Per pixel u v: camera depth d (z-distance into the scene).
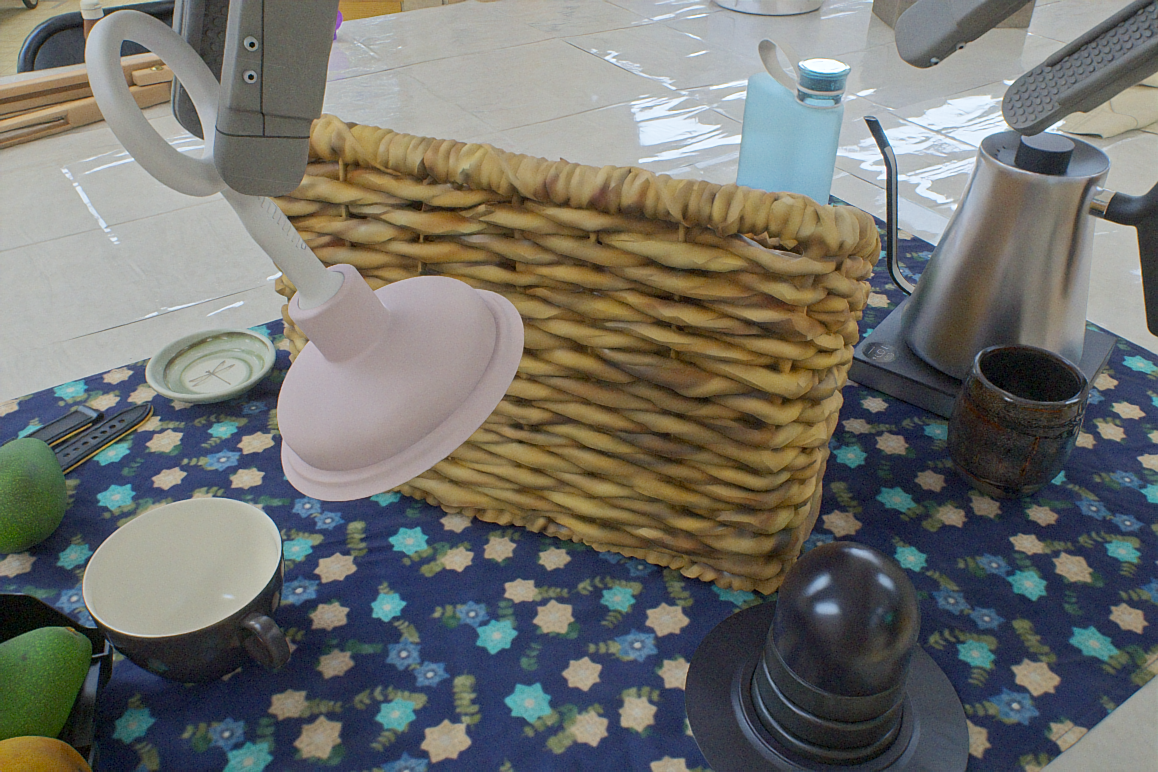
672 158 1.145
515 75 1.382
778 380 0.492
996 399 0.621
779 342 0.484
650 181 0.462
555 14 1.636
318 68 0.304
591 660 0.555
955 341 0.722
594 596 0.594
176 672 0.506
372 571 0.609
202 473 0.683
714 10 1.664
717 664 0.546
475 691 0.538
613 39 1.524
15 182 1.077
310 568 0.611
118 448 0.705
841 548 0.474
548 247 0.506
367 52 1.461
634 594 0.596
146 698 0.532
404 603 0.589
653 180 0.460
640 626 0.576
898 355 0.765
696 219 0.462
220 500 0.563
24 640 0.467
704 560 0.583
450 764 0.501
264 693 0.536
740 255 0.467
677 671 0.550
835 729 0.479
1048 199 0.657
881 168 1.127
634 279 0.493
